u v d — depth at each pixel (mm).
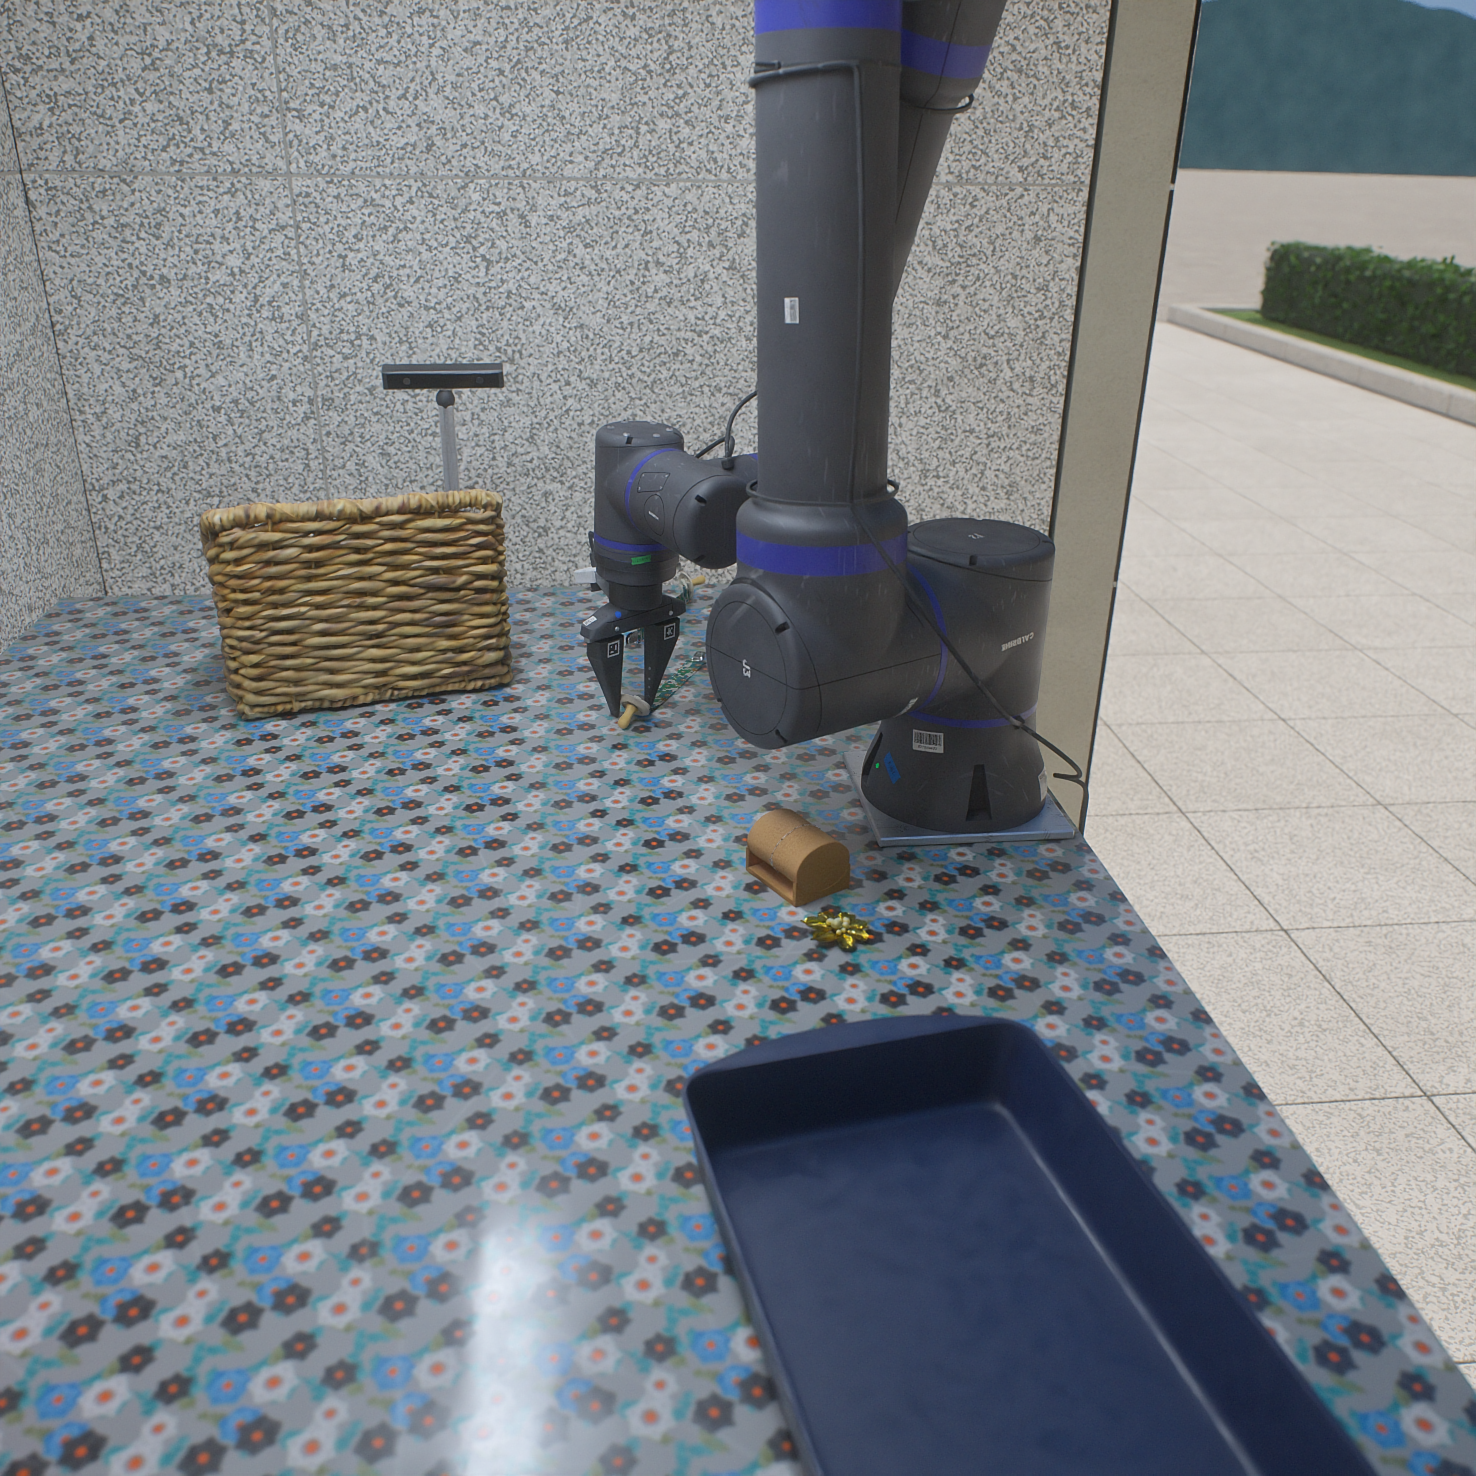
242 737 1543
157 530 2258
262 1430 728
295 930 1177
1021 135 2134
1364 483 6168
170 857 1290
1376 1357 782
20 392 1980
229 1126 947
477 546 1597
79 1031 1042
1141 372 2321
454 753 1512
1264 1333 711
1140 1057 1033
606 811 1390
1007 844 1339
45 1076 993
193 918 1192
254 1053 1021
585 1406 744
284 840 1324
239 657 1550
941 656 1226
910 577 1224
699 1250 849
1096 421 2351
